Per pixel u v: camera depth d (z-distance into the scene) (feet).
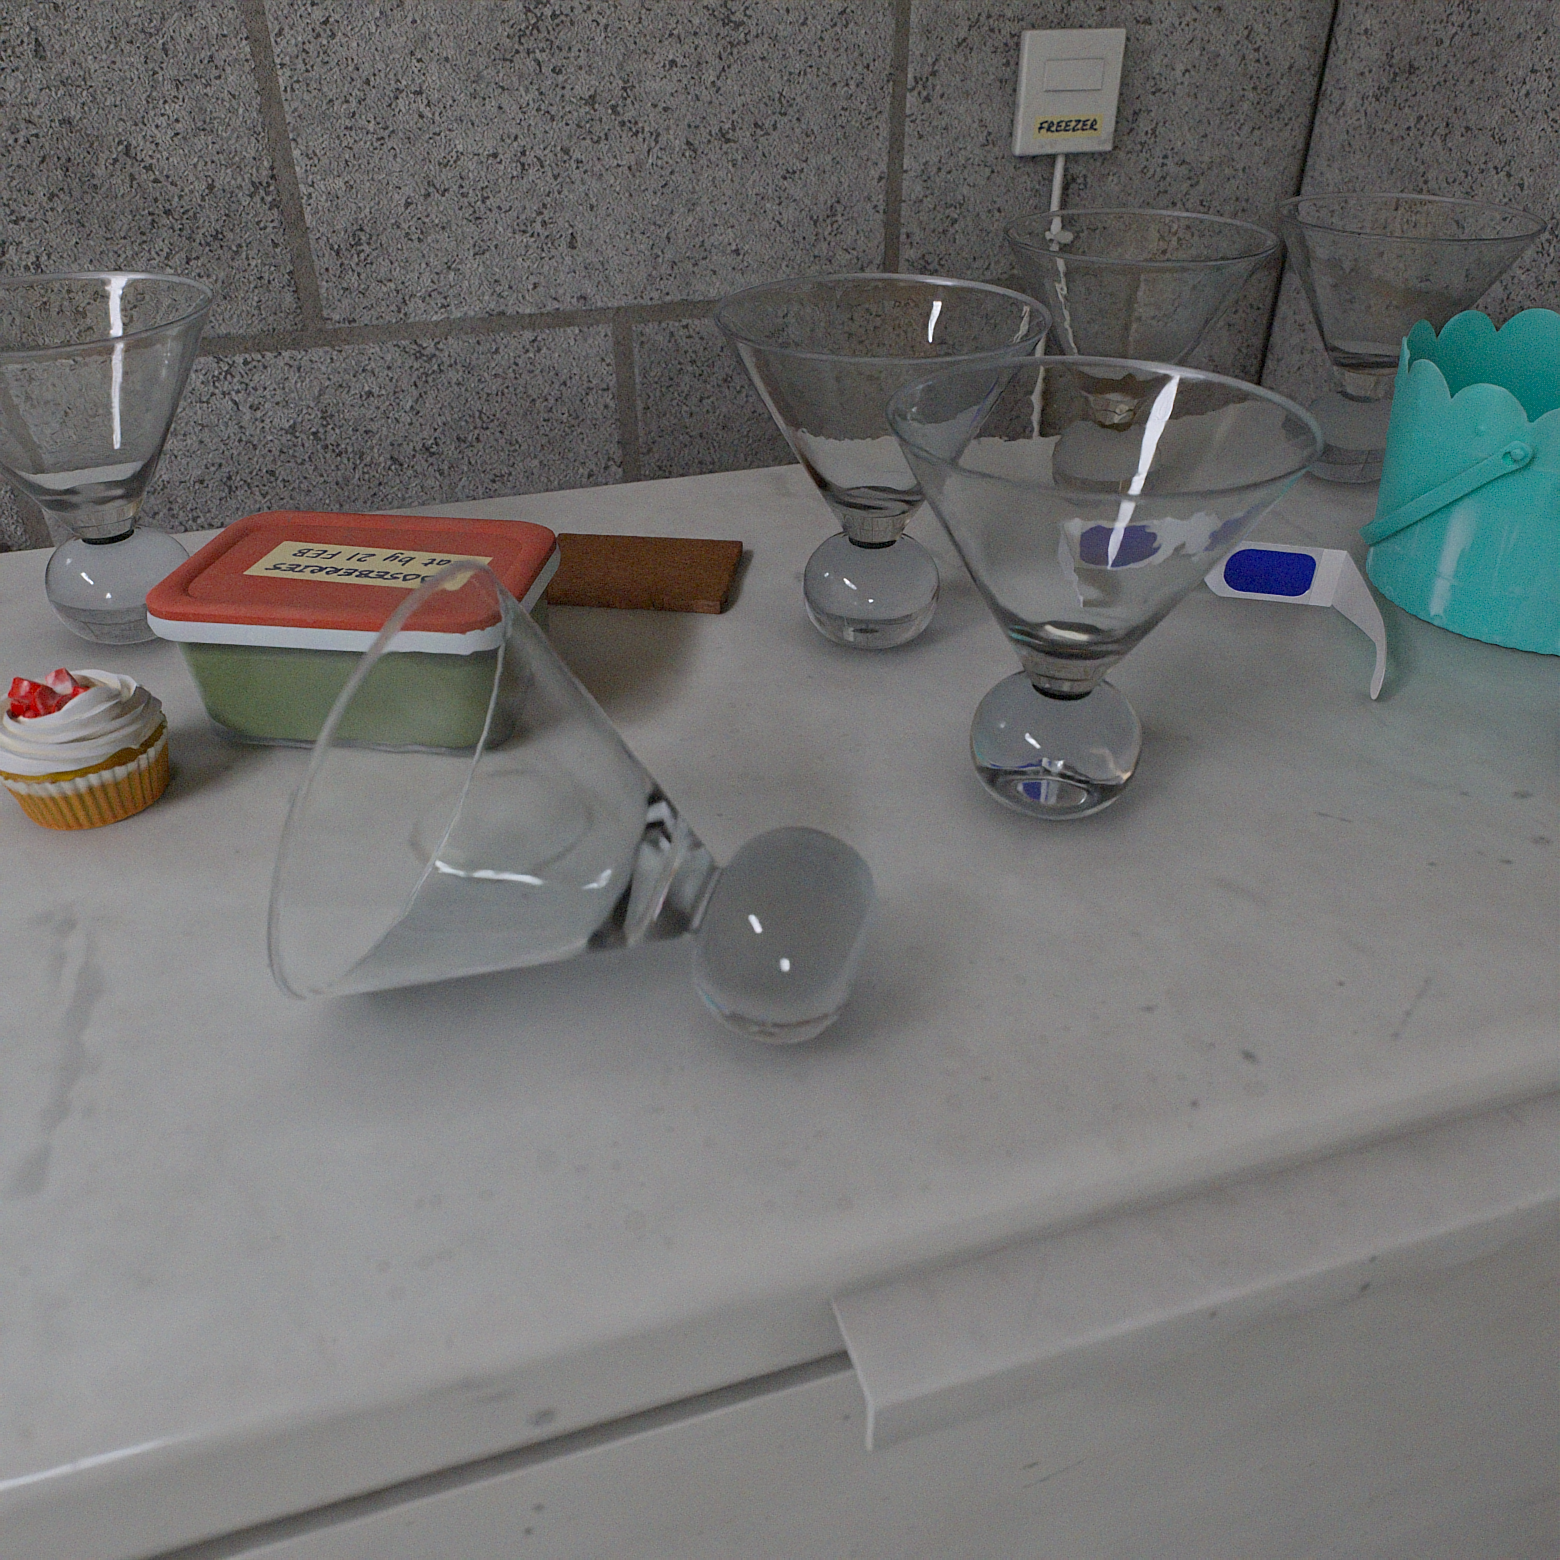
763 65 3.057
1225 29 3.341
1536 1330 1.785
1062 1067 1.336
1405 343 2.132
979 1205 1.212
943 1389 1.127
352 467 3.266
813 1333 1.217
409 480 3.327
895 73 3.160
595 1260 1.144
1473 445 1.991
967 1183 1.220
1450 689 1.995
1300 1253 1.233
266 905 1.558
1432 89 3.146
